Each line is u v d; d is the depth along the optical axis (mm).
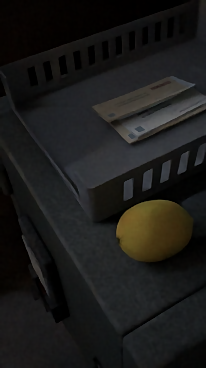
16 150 507
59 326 924
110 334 396
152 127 500
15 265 965
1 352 892
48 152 495
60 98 568
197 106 524
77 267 394
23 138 522
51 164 487
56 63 558
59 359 875
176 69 600
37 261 590
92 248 404
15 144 515
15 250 925
